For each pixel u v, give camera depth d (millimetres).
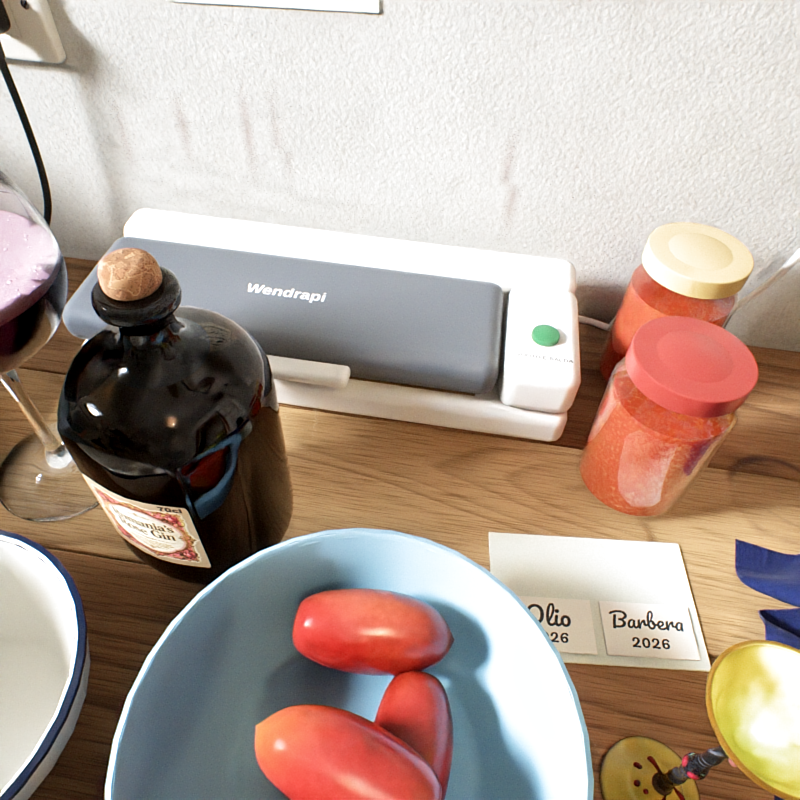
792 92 418
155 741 298
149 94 487
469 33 421
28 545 329
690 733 353
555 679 306
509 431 469
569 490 456
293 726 272
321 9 422
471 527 433
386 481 455
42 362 518
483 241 540
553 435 466
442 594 357
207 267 484
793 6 383
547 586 405
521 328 453
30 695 348
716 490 461
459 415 464
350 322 449
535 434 468
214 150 514
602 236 519
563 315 463
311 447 472
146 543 358
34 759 266
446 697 325
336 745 266
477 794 325
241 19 436
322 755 264
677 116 440
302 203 539
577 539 429
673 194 483
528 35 417
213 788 314
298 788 262
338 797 259
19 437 468
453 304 467
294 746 266
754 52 404
